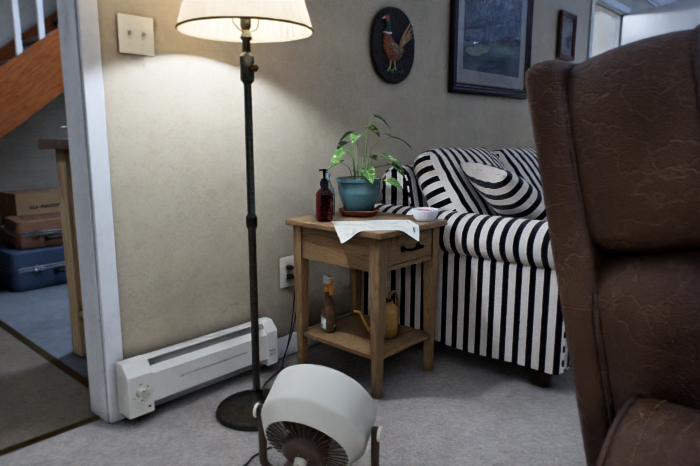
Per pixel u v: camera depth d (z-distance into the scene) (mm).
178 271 1929
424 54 2835
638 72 656
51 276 3407
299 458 1346
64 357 2329
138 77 1744
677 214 648
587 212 723
